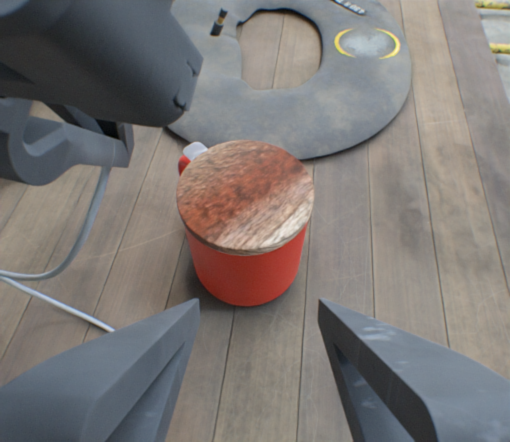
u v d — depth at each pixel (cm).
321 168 40.3
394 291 32.7
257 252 23.7
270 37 53.6
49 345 30.1
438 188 38.9
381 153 41.5
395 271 33.8
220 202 25.1
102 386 7.4
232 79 45.8
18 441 6.5
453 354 8.7
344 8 55.1
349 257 34.5
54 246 35.0
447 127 43.8
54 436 6.5
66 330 30.8
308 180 26.2
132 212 37.2
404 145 42.2
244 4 56.2
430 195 38.4
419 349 9.0
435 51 51.9
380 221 36.7
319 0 56.2
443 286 33.0
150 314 31.5
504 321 31.3
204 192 25.6
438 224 36.5
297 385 28.6
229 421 27.2
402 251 34.9
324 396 28.2
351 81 45.9
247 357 29.7
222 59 49.0
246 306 31.9
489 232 36.0
